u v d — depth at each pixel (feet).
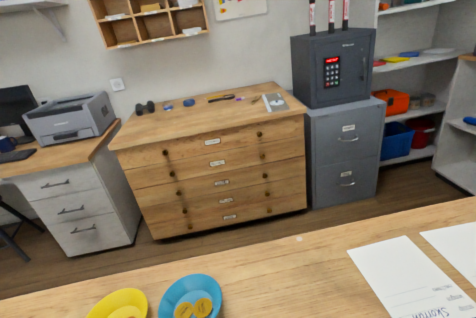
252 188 5.211
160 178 4.808
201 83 6.271
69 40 5.466
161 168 4.715
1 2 4.347
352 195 5.932
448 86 6.349
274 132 4.700
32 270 5.625
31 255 6.039
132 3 4.842
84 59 5.669
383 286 1.174
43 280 5.337
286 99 5.037
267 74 6.395
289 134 4.762
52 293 1.412
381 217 1.540
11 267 5.805
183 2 4.793
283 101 4.899
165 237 5.490
